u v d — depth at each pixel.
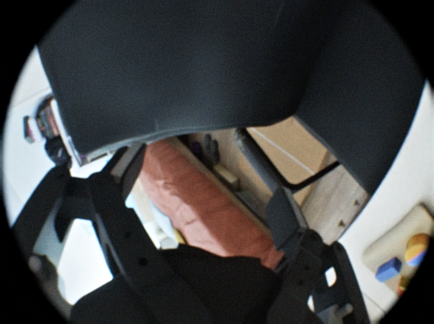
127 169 0.080
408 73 0.256
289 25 0.315
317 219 1.323
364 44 0.326
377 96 0.360
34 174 1.513
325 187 1.178
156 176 2.117
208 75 0.375
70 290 1.663
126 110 0.377
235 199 1.733
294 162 1.206
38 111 1.139
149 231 3.367
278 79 0.436
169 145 2.264
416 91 0.255
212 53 0.337
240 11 0.277
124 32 0.244
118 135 0.407
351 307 0.052
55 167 0.058
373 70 0.340
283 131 1.187
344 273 0.070
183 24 0.277
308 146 1.068
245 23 0.299
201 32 0.300
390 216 0.228
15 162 1.256
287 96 0.506
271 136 1.292
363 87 0.387
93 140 0.374
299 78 0.471
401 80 0.282
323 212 1.255
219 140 2.073
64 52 0.207
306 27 0.326
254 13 0.284
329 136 0.536
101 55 0.257
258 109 0.495
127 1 0.198
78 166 1.561
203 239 1.743
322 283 0.086
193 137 2.585
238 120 0.507
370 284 0.279
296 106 0.577
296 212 0.104
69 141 1.434
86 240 2.506
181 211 1.989
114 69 0.293
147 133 0.450
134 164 0.089
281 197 0.119
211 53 0.336
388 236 0.225
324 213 1.249
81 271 2.432
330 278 0.388
